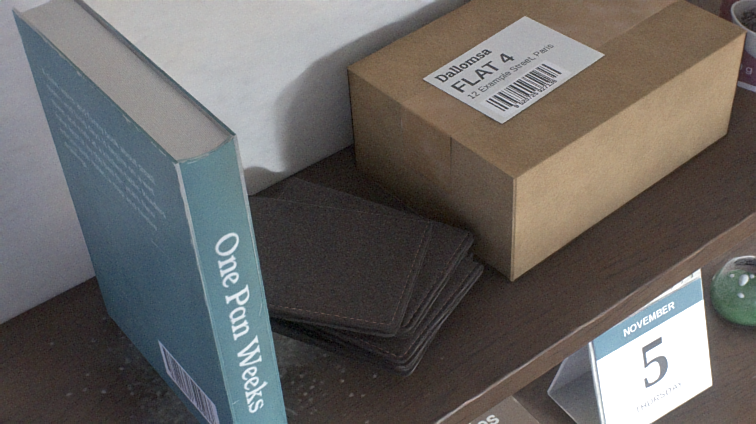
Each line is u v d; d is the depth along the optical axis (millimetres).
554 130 725
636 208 801
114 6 682
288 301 701
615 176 773
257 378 609
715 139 845
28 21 589
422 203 795
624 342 1025
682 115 791
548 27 807
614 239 780
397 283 707
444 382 698
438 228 752
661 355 1056
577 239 782
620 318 750
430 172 765
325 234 743
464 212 757
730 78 812
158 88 547
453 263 728
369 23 816
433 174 763
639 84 755
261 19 755
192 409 684
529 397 1113
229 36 746
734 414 1087
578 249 775
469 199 745
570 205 753
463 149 724
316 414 685
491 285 755
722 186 813
